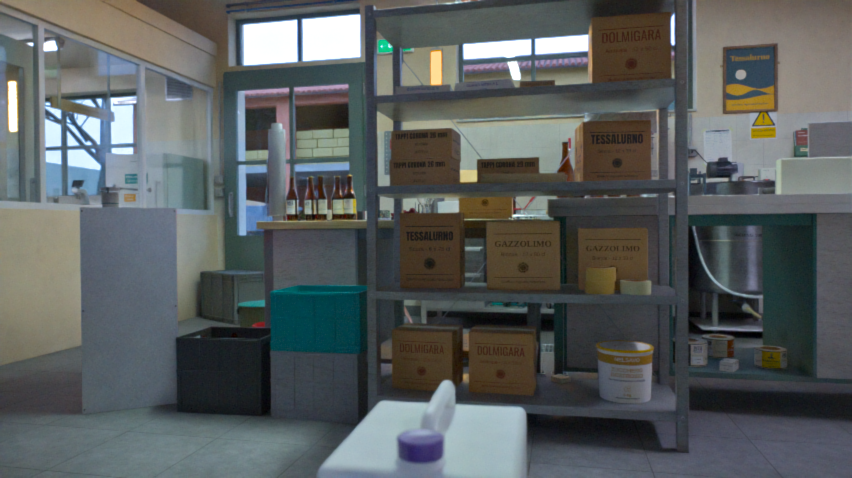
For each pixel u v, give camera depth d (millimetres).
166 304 2807
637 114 4708
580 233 2423
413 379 2519
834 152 2636
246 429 2457
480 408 936
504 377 2442
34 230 3892
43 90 4008
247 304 3811
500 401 2338
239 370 2642
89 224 2678
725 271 4323
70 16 4188
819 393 2915
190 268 5527
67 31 4207
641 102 2429
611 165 2368
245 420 2573
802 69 4808
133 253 2749
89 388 2682
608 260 2396
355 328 2516
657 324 2637
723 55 4917
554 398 2373
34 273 3891
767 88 4859
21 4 3807
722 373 2600
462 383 2611
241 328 2951
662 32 2277
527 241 2426
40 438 2370
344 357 2519
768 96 4858
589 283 2277
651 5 2295
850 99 4736
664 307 2558
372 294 2420
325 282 2976
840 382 2501
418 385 2513
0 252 3655
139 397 2763
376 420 882
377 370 2430
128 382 2745
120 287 2729
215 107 5957
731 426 2448
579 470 2019
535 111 2602
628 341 2472
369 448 770
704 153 4974
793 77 4823
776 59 4831
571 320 2718
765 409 2670
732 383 3111
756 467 2033
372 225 2417
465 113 2636
